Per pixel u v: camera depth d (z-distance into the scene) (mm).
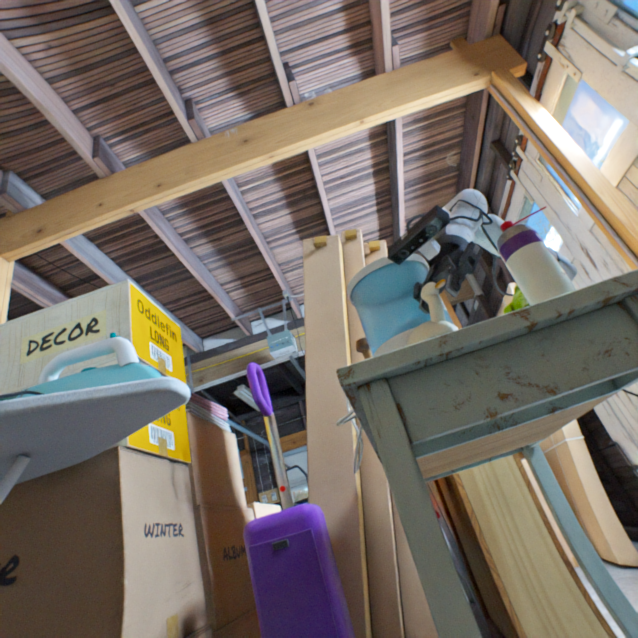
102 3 2169
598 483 2707
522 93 2288
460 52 2595
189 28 2341
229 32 2415
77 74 2394
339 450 1271
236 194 3232
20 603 861
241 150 2582
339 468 1248
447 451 690
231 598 1393
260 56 2586
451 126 3476
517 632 1140
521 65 2433
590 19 1905
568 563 1180
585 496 2714
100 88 2487
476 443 703
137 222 3472
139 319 1226
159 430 1156
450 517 2029
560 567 1179
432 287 650
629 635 957
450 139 3595
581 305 527
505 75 2381
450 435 661
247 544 989
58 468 916
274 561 955
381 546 1218
